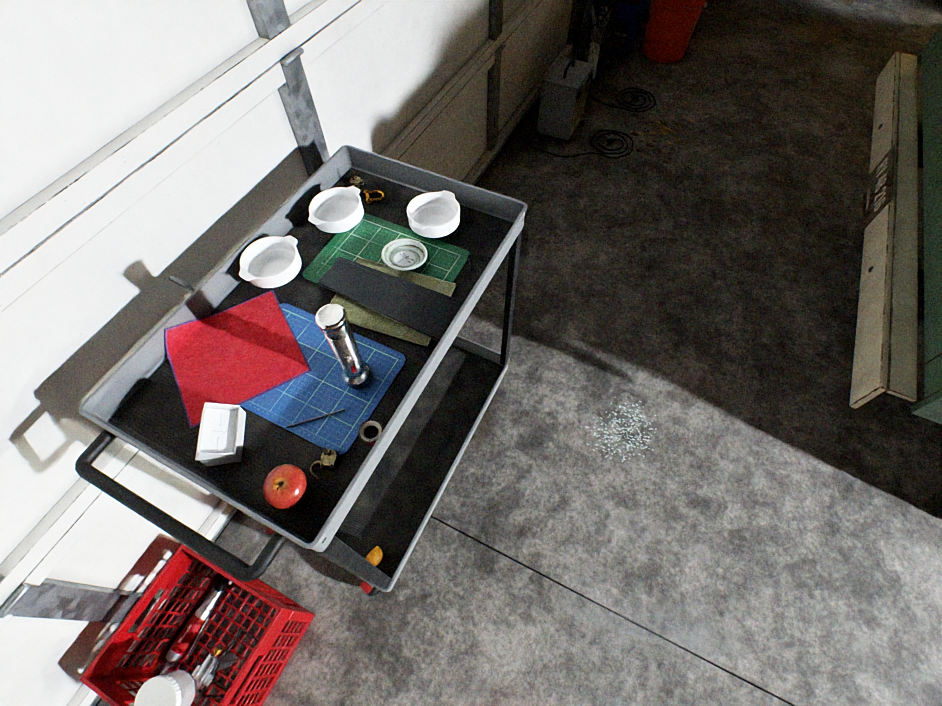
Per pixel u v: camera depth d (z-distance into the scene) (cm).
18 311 78.5
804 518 153.1
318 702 129.1
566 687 130.4
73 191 76.5
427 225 108.5
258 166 112.9
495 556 148.2
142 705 102.7
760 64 296.3
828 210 227.4
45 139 73.0
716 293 201.6
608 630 137.4
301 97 112.7
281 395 86.7
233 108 97.3
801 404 174.3
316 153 124.7
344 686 131.0
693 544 149.4
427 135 174.0
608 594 142.3
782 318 194.5
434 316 92.9
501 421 172.0
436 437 152.0
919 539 149.3
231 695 108.6
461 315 91.5
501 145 248.4
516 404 175.4
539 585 143.8
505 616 139.6
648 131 260.9
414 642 136.3
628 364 183.9
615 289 203.2
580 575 145.1
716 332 191.2
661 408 174.0
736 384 178.9
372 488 143.7
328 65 120.8
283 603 127.7
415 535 131.0
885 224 147.8
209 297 95.9
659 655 134.0
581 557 147.8
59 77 71.6
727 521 153.0
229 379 88.3
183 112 88.1
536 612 140.0
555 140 257.4
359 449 81.5
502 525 153.1
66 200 76.1
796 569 145.3
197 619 135.6
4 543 91.0
